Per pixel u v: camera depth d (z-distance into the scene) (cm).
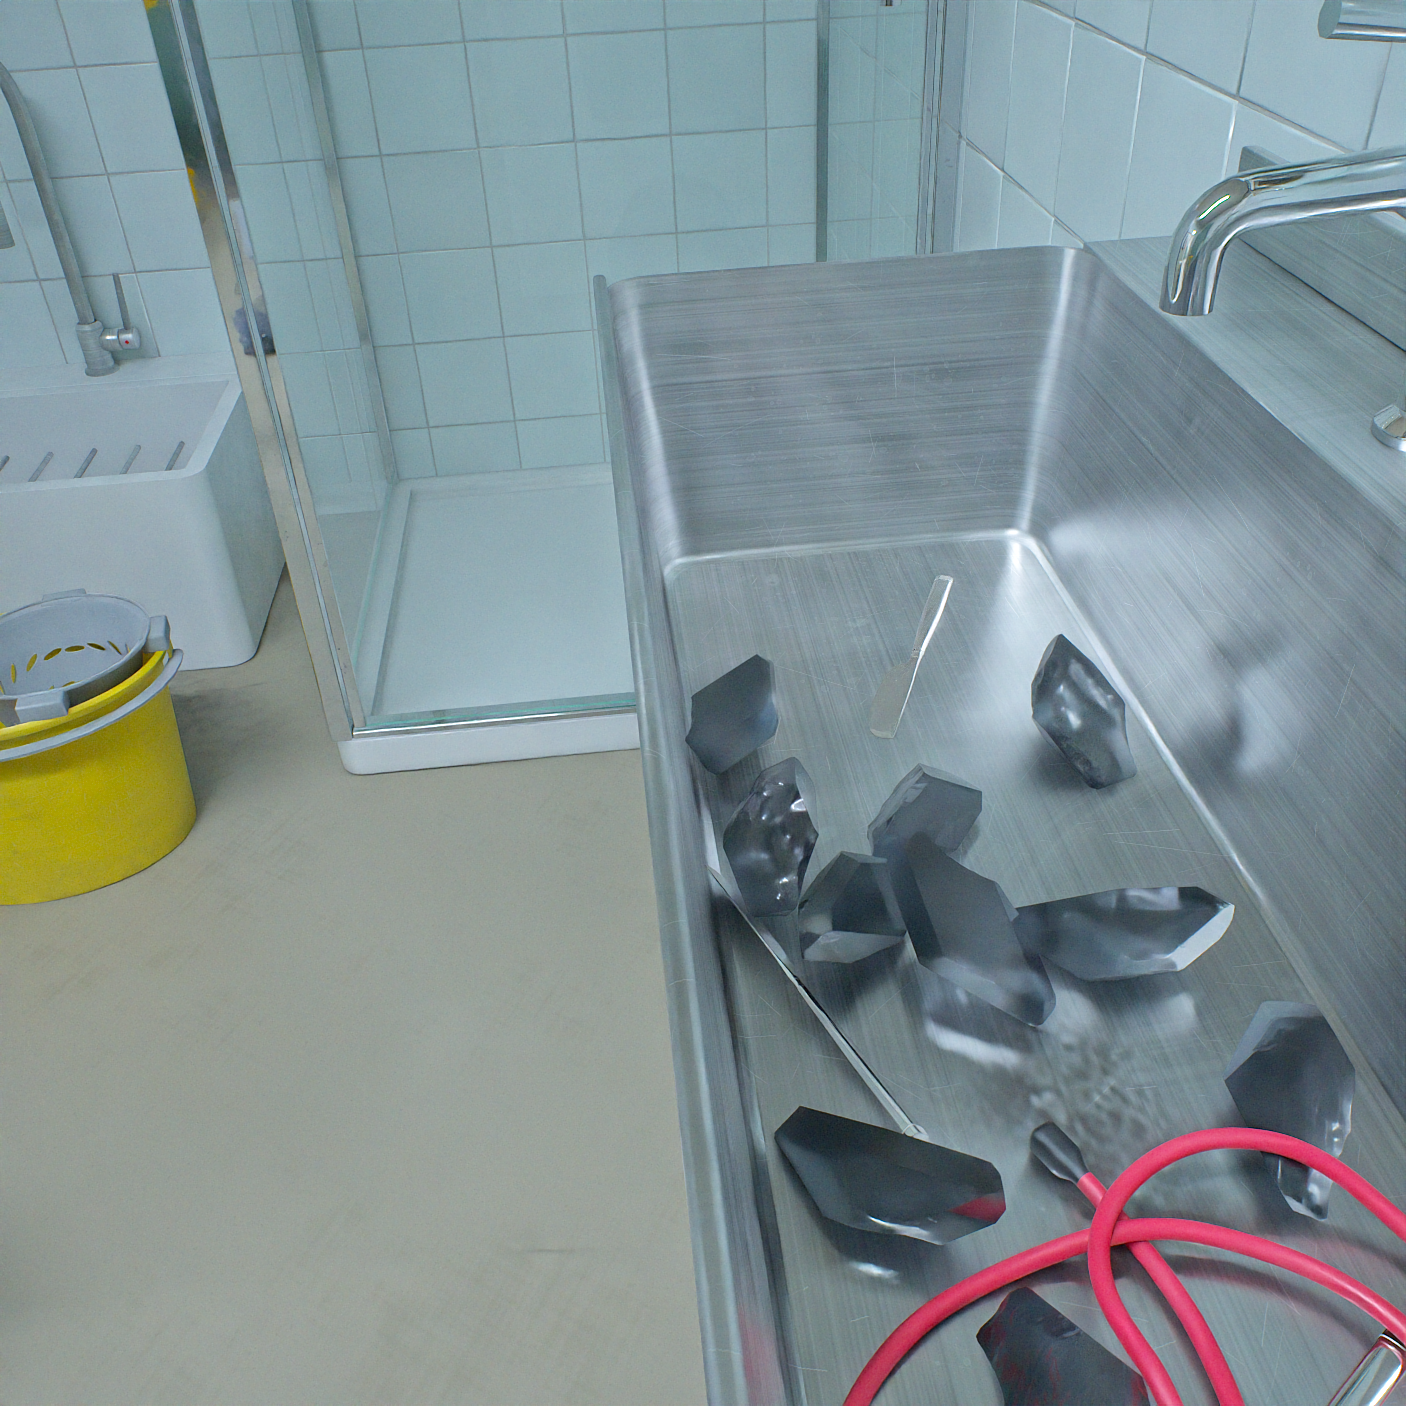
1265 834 61.2
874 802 68.1
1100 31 101.6
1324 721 56.5
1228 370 64.5
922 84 137.2
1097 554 79.6
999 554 88.2
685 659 79.6
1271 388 62.5
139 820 162.5
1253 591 62.1
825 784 69.4
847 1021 56.5
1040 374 84.9
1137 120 95.9
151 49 197.9
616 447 59.6
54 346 221.5
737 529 88.5
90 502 185.3
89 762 153.9
